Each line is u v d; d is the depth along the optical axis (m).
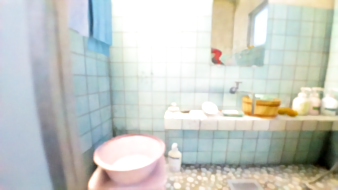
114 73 0.942
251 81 0.916
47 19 0.176
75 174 0.242
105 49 0.796
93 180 0.450
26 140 0.203
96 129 0.790
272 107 0.724
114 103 0.980
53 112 0.194
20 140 0.202
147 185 0.438
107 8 0.729
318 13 0.819
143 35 0.891
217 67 0.909
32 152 0.208
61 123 0.209
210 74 0.920
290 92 0.919
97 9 0.628
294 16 0.831
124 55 0.919
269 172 0.834
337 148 0.797
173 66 0.919
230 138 0.889
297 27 0.842
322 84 0.899
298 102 0.819
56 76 0.198
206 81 0.929
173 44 0.894
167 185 0.734
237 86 0.926
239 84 0.923
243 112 0.861
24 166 0.210
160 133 1.007
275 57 0.882
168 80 0.937
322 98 0.917
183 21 0.867
